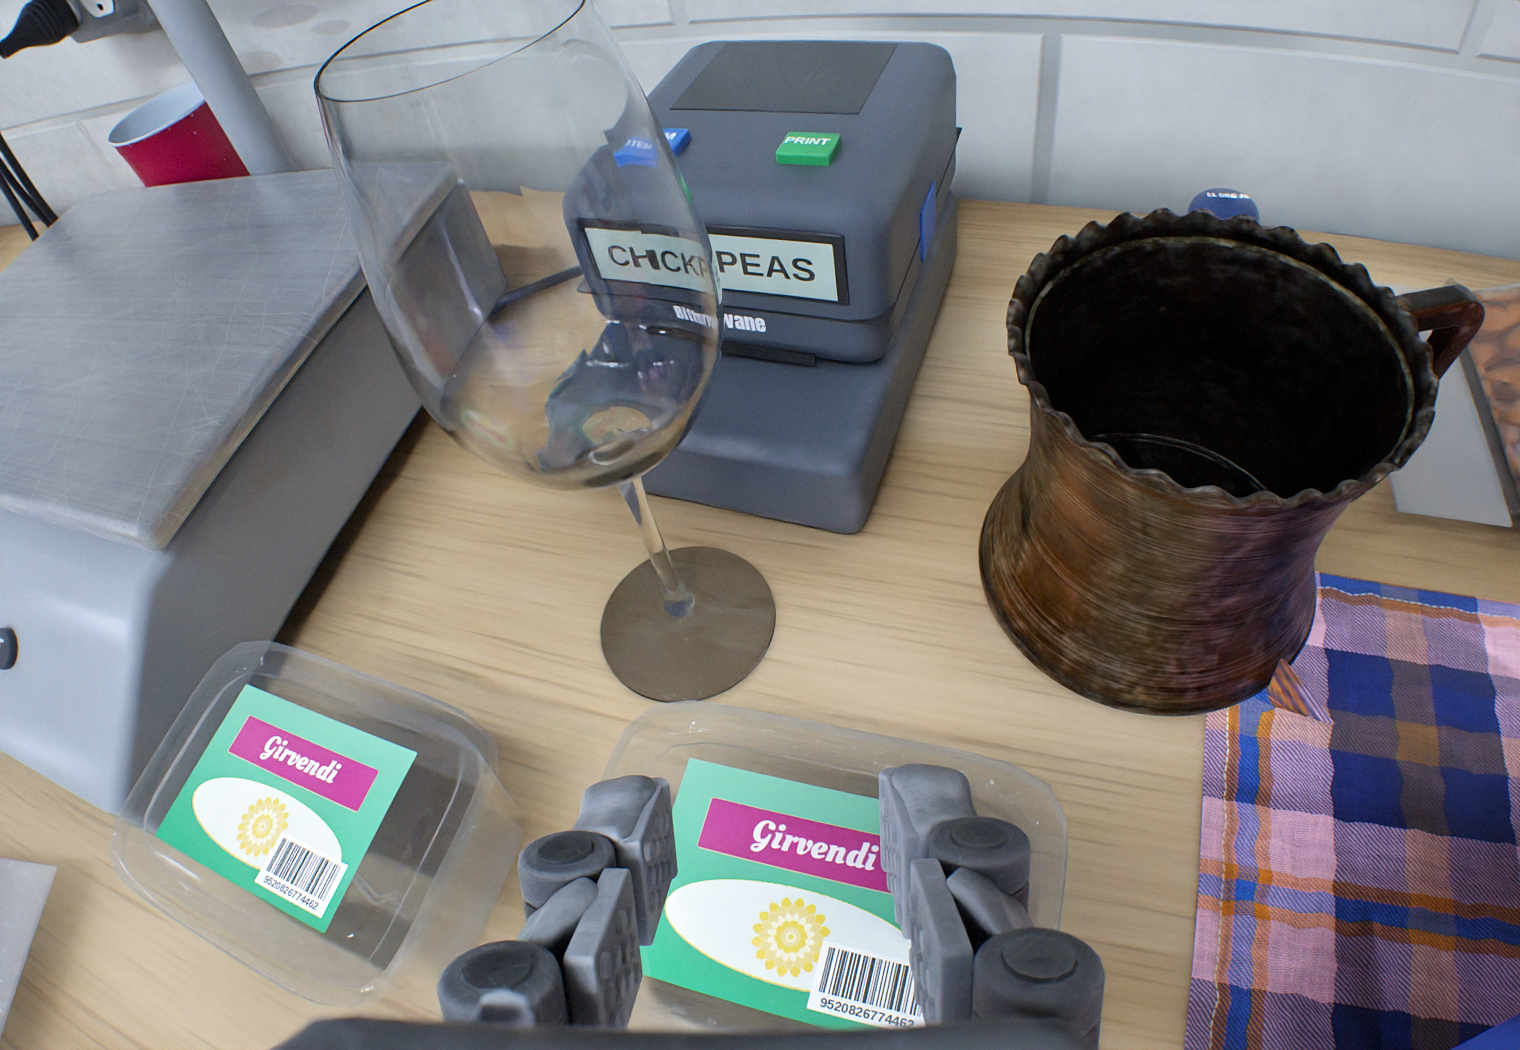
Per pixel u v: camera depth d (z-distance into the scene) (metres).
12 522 0.312
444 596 0.355
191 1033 0.255
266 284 0.343
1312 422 0.252
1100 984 0.072
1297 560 0.223
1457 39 0.308
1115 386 0.299
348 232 0.356
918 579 0.320
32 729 0.289
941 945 0.082
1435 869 0.220
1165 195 0.428
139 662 0.276
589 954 0.085
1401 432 0.193
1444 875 0.218
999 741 0.276
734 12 0.422
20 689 0.294
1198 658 0.252
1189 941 0.226
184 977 0.268
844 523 0.322
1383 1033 0.197
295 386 0.331
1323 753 0.249
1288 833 0.237
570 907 0.093
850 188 0.269
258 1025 0.255
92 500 0.277
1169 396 0.301
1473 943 0.204
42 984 0.272
